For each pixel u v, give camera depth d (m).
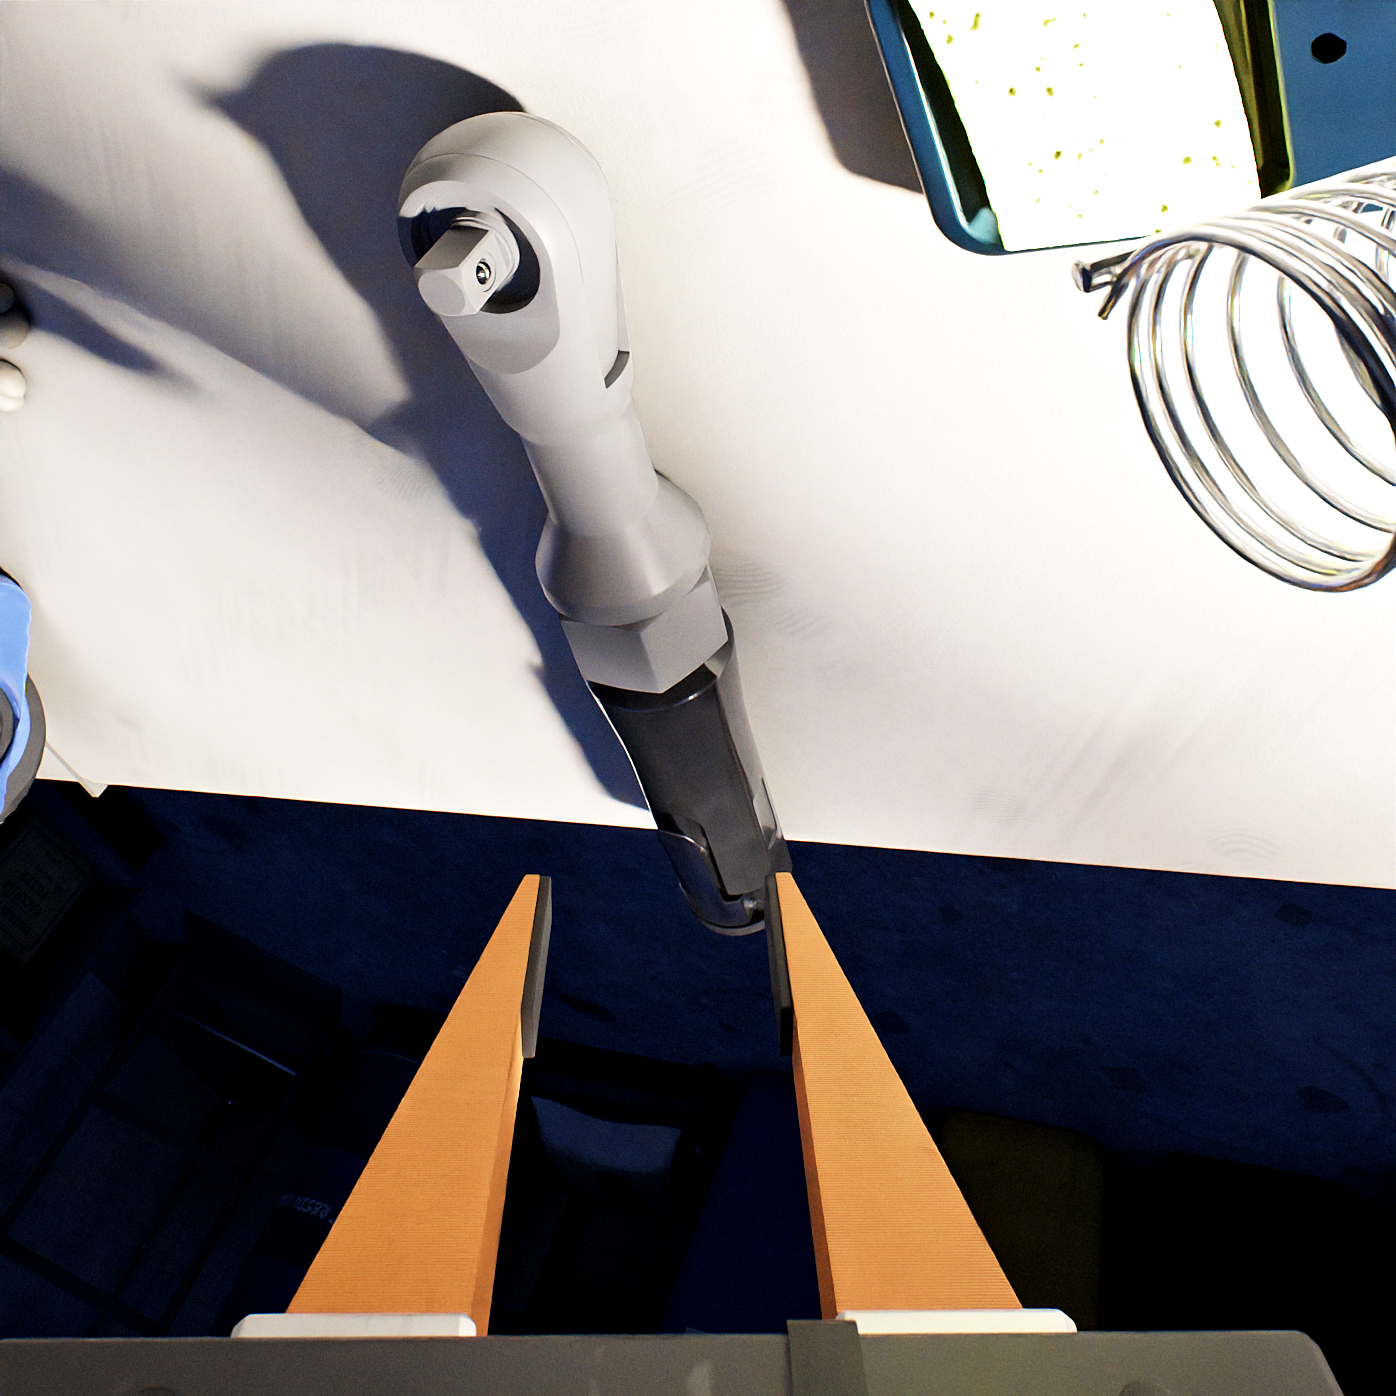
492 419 0.305
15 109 0.302
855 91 0.220
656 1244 2.057
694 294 0.260
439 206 0.227
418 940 2.430
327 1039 2.845
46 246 0.329
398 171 0.269
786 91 0.224
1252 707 0.271
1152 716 0.284
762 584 0.305
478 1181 0.164
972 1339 0.123
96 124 0.295
